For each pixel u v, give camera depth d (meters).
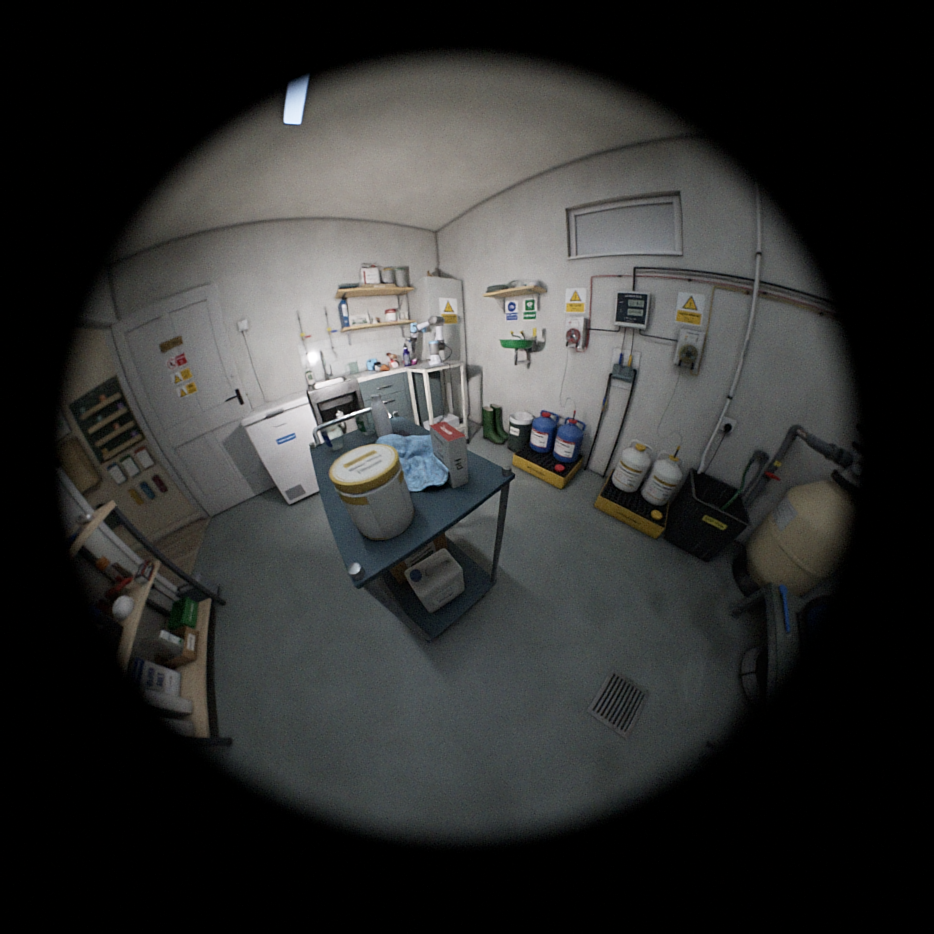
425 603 0.601
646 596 0.678
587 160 0.490
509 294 1.466
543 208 0.923
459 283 1.853
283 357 1.432
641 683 0.360
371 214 1.197
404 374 1.783
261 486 1.565
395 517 0.313
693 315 0.639
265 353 1.305
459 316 2.039
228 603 0.640
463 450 0.401
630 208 0.582
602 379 1.295
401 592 0.763
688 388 0.831
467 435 2.170
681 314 0.693
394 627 0.732
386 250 1.563
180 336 0.673
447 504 0.395
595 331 1.182
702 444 0.845
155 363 0.583
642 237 0.652
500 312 1.727
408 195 1.022
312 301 1.390
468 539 1.179
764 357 0.387
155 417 0.684
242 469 1.398
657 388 0.999
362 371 1.970
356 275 1.525
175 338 0.647
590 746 0.225
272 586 0.818
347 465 0.294
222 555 0.911
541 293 1.347
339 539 0.321
